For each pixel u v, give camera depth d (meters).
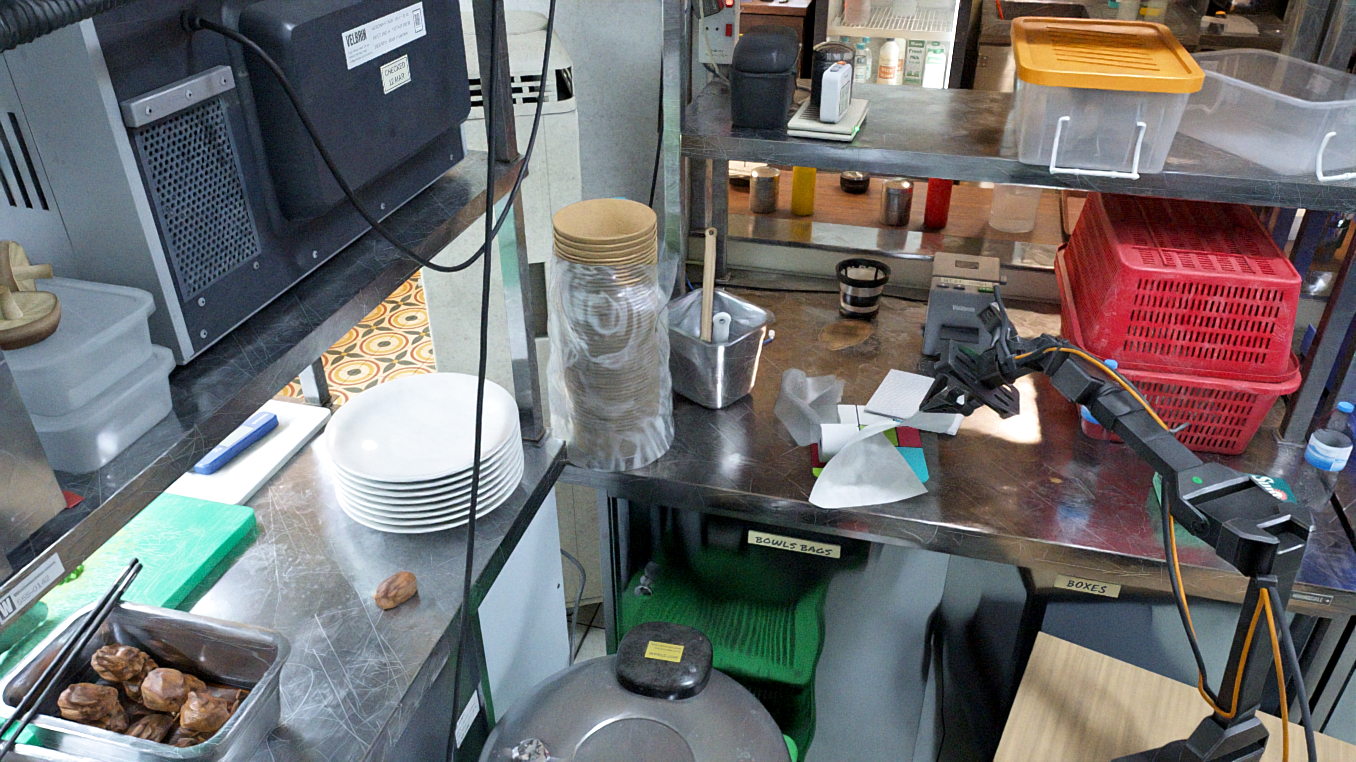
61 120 0.706
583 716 1.311
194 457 0.753
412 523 1.257
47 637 1.027
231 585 1.233
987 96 1.743
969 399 1.344
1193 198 1.417
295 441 1.480
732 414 1.648
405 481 1.221
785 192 2.362
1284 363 1.453
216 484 1.391
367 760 1.022
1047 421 1.625
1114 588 1.442
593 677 1.371
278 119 0.842
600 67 1.997
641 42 1.948
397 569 1.257
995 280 1.765
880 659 1.612
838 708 1.697
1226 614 1.415
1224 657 1.455
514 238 1.320
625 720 1.305
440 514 1.259
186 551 1.259
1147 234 1.546
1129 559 1.348
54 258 0.778
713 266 1.710
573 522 2.118
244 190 0.845
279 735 1.039
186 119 0.827
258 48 0.761
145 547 1.266
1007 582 1.490
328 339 0.905
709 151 1.575
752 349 1.630
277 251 0.900
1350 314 1.442
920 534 1.420
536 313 1.873
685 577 1.634
